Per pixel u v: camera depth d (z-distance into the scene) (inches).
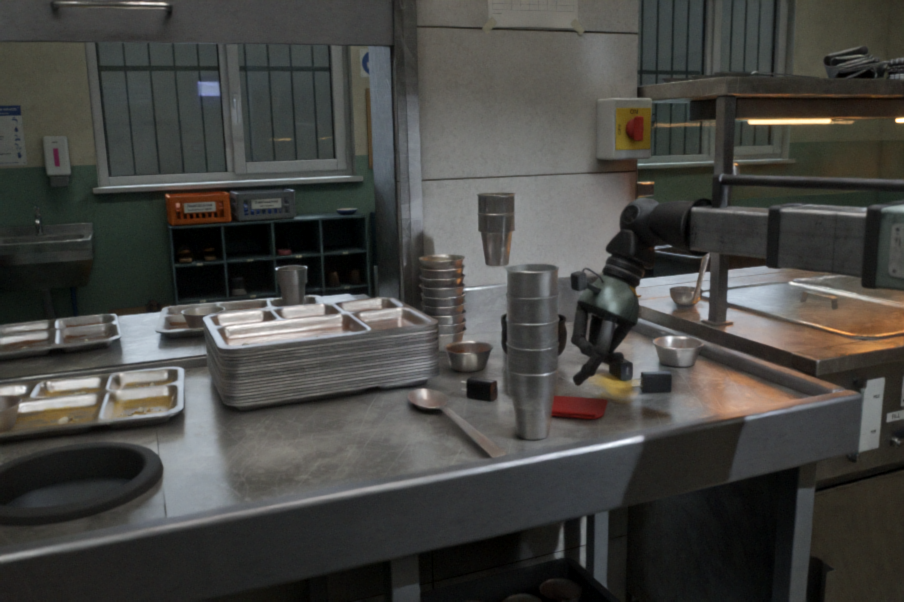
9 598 30.59
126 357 58.33
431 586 70.92
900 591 63.63
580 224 70.04
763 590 61.03
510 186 66.83
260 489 37.85
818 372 54.24
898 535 62.22
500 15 63.74
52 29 51.36
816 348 57.01
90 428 45.85
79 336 64.46
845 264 36.90
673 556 71.59
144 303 171.22
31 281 152.61
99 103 163.61
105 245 166.20
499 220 57.29
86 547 31.39
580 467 39.78
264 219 166.58
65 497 42.44
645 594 76.41
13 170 157.23
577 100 67.76
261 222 165.21
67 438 44.96
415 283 63.78
